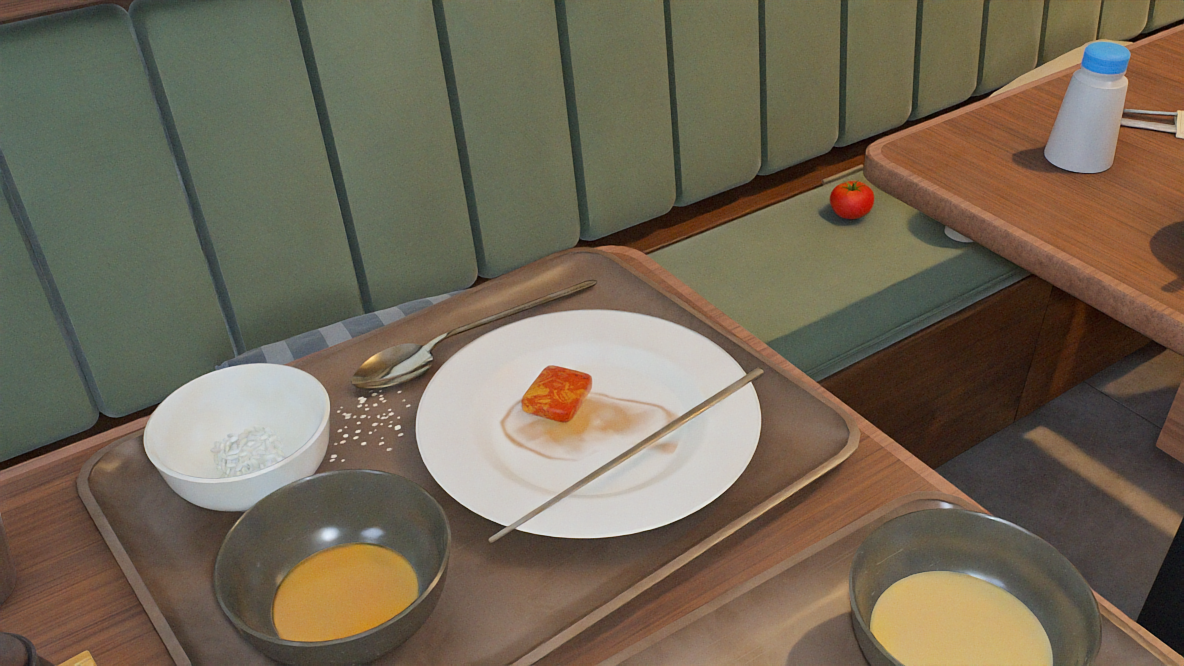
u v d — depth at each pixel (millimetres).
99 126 997
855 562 556
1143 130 1070
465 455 680
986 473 1721
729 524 635
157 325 1100
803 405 729
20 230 1006
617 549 640
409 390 758
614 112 1316
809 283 1364
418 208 1217
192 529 656
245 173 1089
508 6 1183
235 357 1155
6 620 607
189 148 1053
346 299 1212
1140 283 859
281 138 1096
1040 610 570
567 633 575
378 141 1156
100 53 978
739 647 582
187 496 627
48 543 652
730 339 777
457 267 1282
